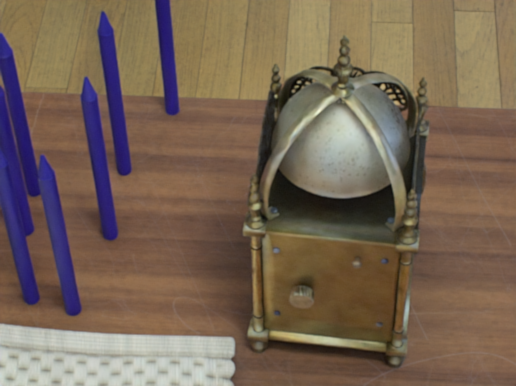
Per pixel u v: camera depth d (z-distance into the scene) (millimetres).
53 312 691
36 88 1837
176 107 775
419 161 624
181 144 764
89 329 684
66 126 775
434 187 740
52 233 639
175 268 708
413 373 663
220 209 733
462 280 699
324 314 646
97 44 1890
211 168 752
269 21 1913
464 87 1822
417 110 622
